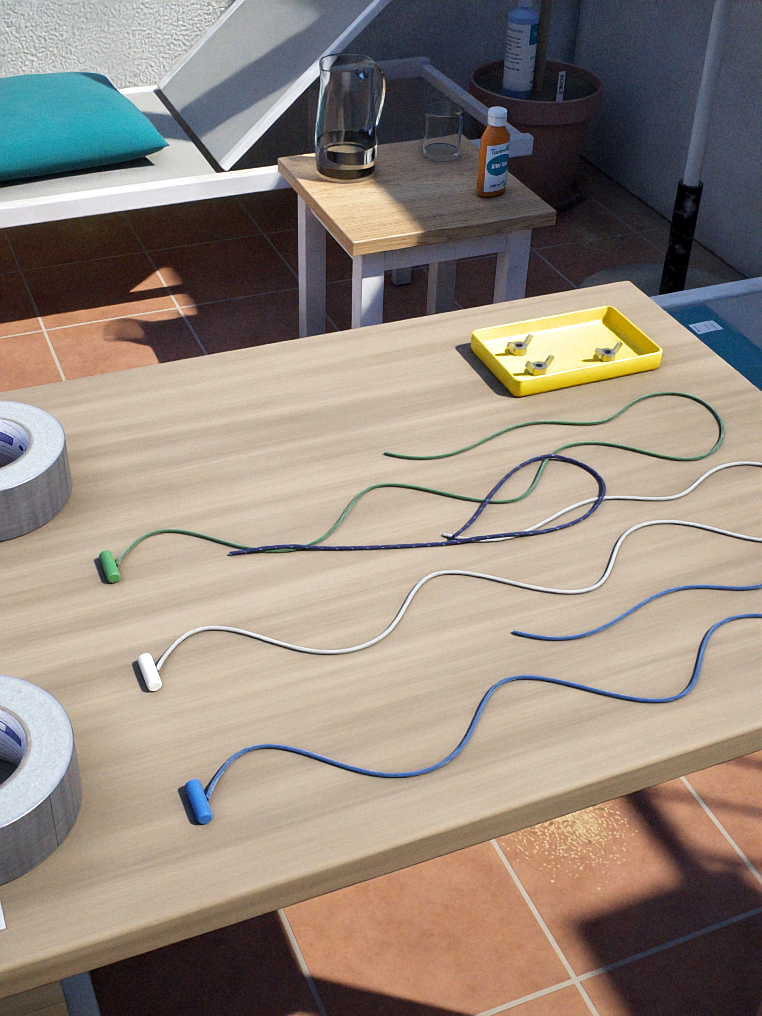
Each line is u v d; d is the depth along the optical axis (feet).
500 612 3.052
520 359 3.981
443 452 3.583
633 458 3.587
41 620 2.983
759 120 9.430
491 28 11.152
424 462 3.541
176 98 9.650
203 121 9.192
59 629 2.960
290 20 9.116
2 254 9.925
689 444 3.651
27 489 3.169
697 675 2.886
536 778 2.642
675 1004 4.939
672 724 2.775
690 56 10.031
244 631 2.959
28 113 8.470
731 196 9.937
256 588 3.096
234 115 8.944
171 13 10.006
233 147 8.687
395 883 5.357
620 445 3.621
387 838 2.508
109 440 3.584
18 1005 4.077
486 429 3.683
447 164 8.051
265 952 5.075
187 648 2.922
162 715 2.753
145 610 3.021
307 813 2.552
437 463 3.539
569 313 4.123
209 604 3.045
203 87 9.457
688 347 4.099
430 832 2.529
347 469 3.504
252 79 9.038
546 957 5.092
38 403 3.726
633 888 5.369
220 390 3.810
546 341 4.076
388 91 11.121
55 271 9.718
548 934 5.178
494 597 3.095
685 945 5.152
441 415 3.735
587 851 5.517
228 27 9.689
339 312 9.320
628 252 10.264
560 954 5.105
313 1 9.039
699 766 2.778
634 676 2.890
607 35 11.049
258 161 11.028
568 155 10.559
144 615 3.007
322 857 2.468
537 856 5.489
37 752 2.452
